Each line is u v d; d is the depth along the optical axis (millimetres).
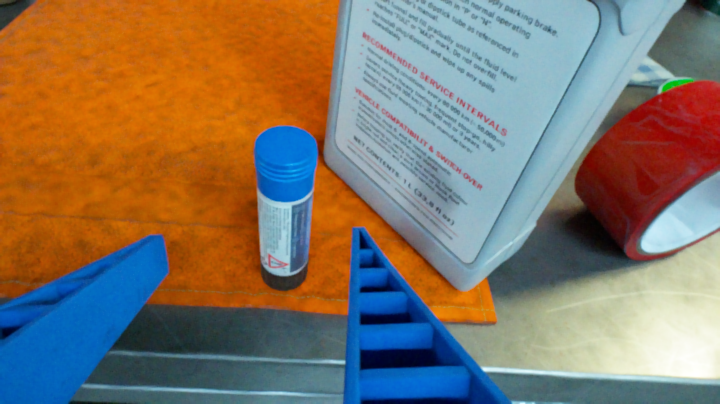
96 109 315
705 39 601
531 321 251
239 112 337
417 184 237
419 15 190
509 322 248
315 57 410
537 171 180
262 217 198
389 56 214
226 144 310
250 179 290
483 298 252
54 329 91
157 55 374
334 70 252
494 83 175
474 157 199
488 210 205
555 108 160
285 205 187
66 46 364
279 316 230
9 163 270
